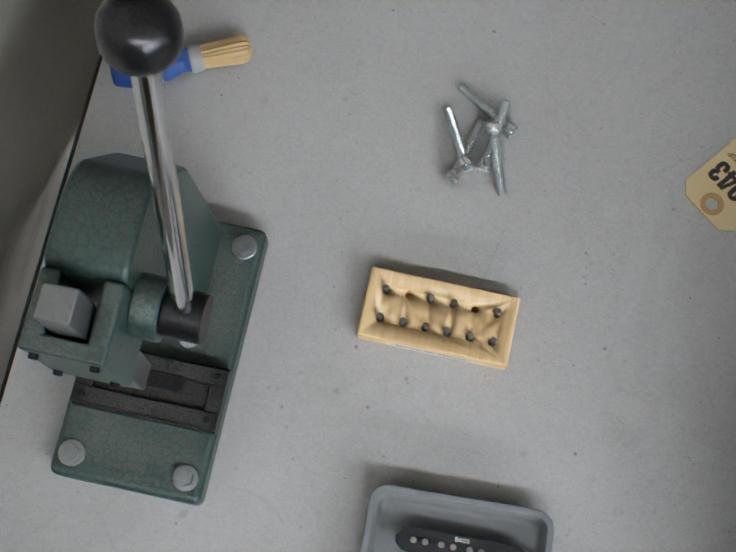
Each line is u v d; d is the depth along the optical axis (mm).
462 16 989
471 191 953
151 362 876
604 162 960
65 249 655
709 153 963
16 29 1063
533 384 918
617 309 932
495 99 972
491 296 915
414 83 974
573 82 976
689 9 992
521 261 940
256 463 902
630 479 901
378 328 908
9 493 895
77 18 1215
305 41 982
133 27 456
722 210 950
